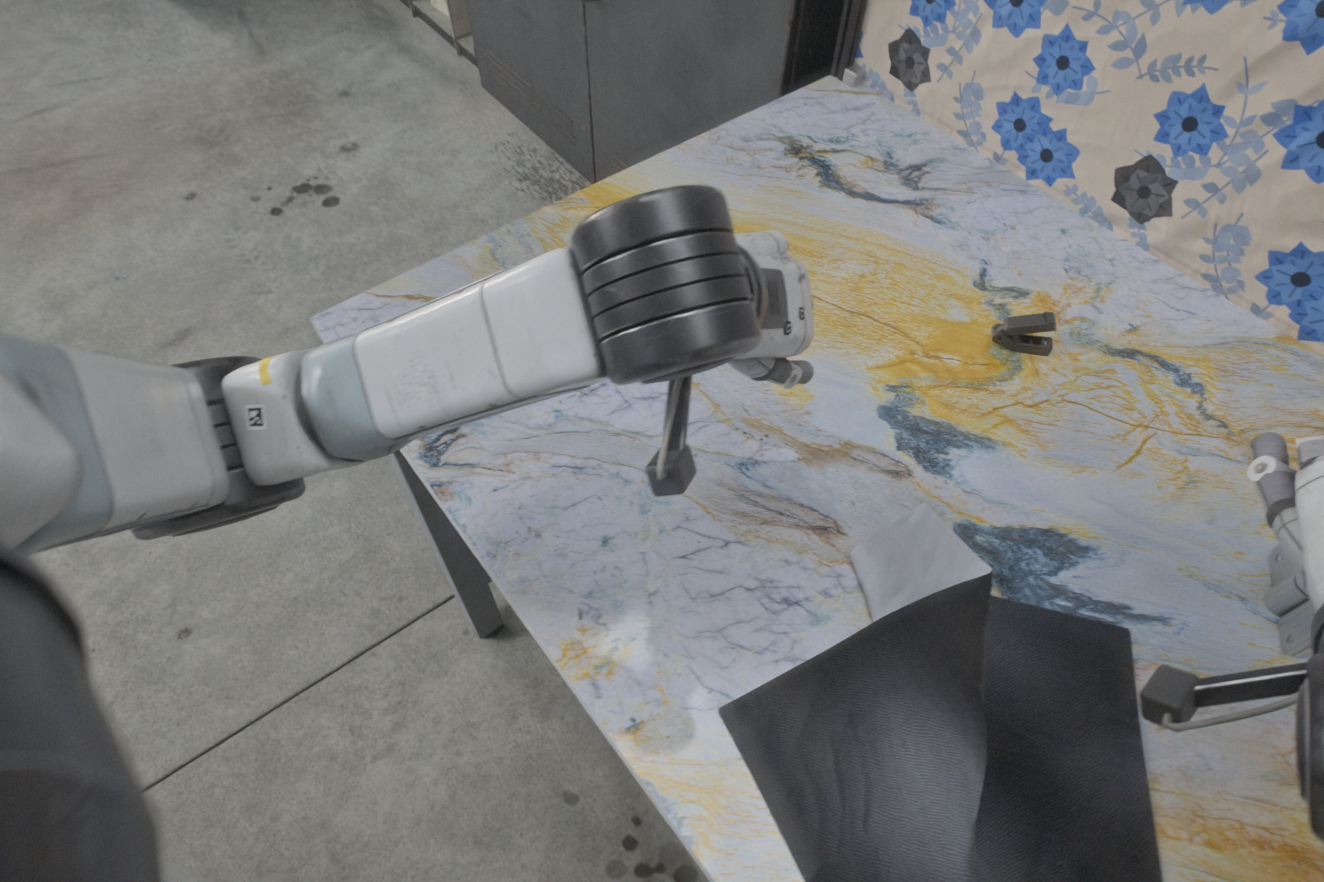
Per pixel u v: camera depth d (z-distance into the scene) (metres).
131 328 1.762
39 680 0.111
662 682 0.549
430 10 2.513
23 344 0.263
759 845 0.488
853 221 0.841
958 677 0.525
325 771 1.213
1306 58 0.635
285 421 0.423
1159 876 0.478
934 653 0.540
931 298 0.773
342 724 1.255
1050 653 0.560
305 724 1.254
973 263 0.804
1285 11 0.631
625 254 0.311
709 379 0.711
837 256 0.808
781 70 1.213
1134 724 0.531
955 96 0.904
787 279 0.463
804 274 0.483
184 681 1.294
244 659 1.316
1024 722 0.532
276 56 2.447
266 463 0.431
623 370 0.323
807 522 0.625
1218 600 0.586
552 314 0.341
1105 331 0.748
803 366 0.537
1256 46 0.656
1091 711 0.536
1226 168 0.718
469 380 0.367
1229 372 0.719
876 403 0.695
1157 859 0.483
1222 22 0.666
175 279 1.856
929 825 0.472
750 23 1.217
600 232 0.315
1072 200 0.853
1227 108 0.694
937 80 0.912
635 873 1.133
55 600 0.142
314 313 1.791
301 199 2.033
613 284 0.316
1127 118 0.764
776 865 0.482
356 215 1.995
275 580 1.402
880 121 0.952
